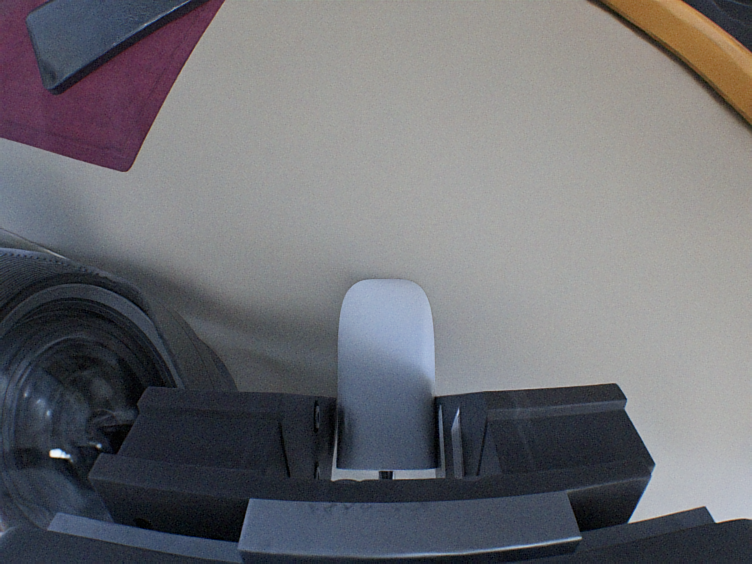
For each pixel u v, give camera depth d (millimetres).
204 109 214
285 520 52
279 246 199
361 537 50
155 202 205
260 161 207
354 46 219
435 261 197
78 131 213
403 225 200
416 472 181
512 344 190
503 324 192
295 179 205
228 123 212
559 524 50
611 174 204
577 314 192
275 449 71
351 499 56
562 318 192
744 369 185
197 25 225
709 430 180
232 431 71
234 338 192
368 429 139
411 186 204
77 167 210
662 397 184
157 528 59
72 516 54
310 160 207
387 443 138
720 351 187
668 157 206
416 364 144
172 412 73
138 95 216
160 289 197
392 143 208
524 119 210
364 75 216
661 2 189
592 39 221
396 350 144
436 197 203
